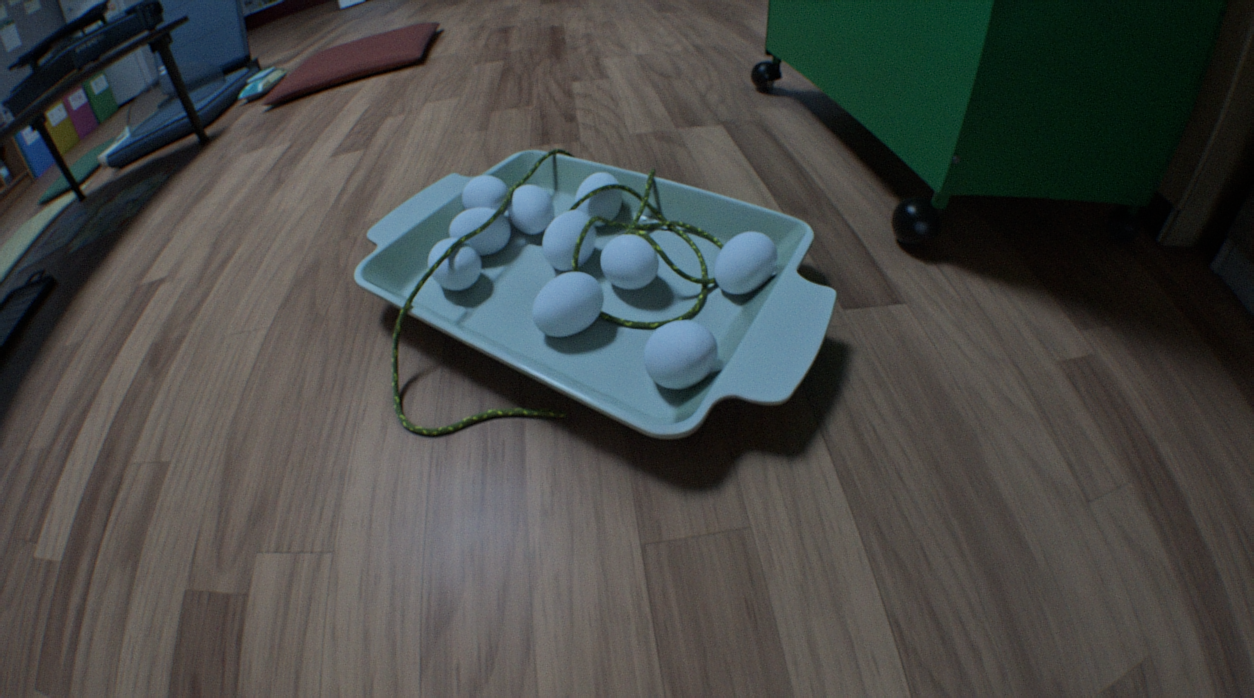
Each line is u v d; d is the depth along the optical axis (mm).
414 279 449
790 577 278
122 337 457
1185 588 215
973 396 354
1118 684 190
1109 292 435
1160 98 316
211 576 274
